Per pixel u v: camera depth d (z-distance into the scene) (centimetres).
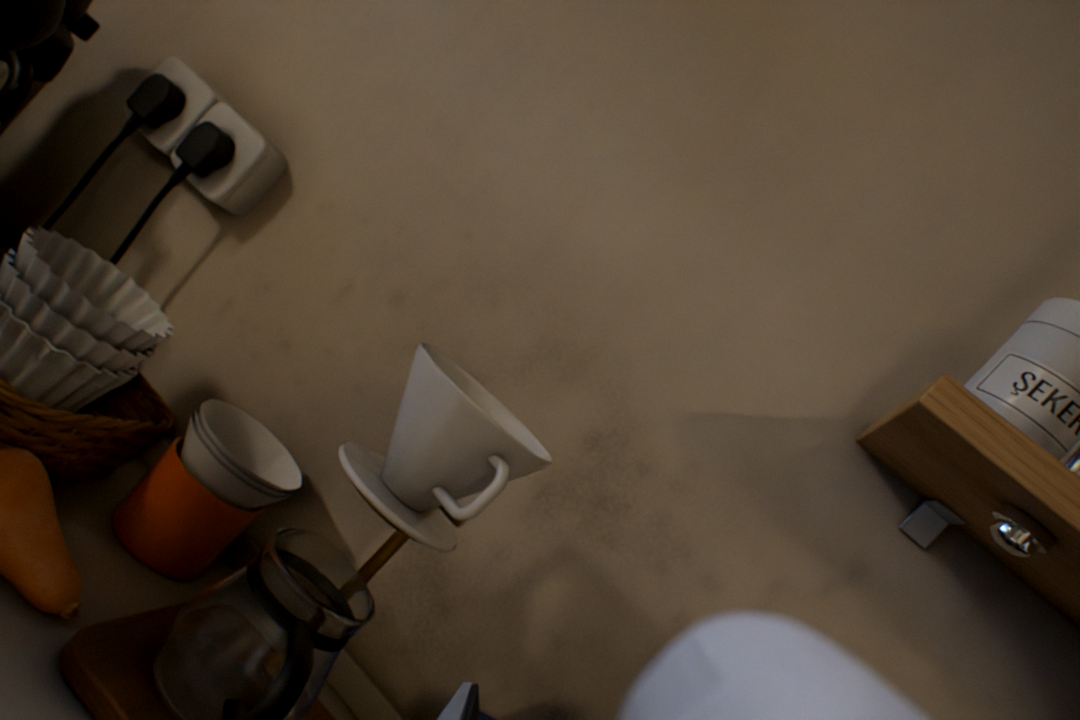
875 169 71.7
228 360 83.5
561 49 80.5
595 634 70.8
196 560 69.7
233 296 84.5
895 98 72.3
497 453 51.9
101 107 92.4
